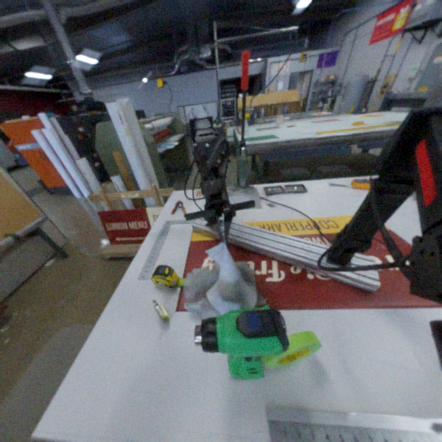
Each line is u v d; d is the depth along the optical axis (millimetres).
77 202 3498
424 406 318
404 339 403
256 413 334
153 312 527
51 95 11429
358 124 2289
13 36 5137
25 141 3162
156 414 348
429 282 131
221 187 290
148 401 365
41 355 1218
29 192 4402
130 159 1584
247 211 942
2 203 1559
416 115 230
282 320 273
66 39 3876
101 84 11213
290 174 2761
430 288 129
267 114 6800
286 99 6710
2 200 1562
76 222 2796
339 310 471
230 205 377
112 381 400
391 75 4869
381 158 303
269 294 531
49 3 3541
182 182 3759
